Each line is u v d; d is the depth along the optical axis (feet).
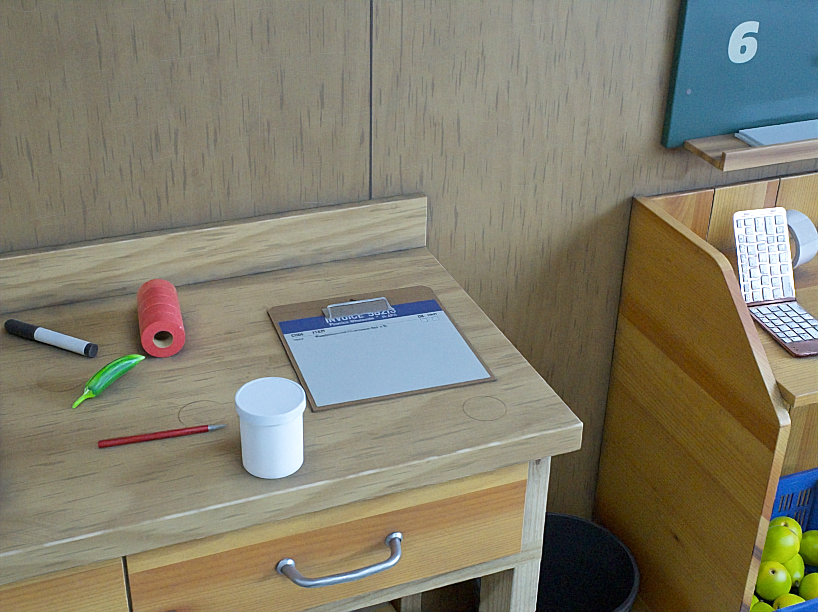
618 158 5.915
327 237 5.422
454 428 4.349
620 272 6.278
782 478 7.266
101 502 3.938
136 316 5.017
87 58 4.698
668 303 5.905
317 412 4.421
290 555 4.212
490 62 5.385
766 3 5.730
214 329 4.936
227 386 4.562
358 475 4.102
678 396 5.963
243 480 4.056
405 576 4.481
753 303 5.838
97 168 4.929
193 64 4.871
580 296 6.254
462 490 4.378
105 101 4.807
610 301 6.350
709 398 5.702
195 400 4.475
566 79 5.580
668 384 6.034
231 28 4.859
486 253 5.889
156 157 5.003
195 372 4.645
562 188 5.874
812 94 6.111
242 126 5.082
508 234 5.884
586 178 5.900
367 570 4.194
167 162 5.032
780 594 6.860
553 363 6.409
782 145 5.744
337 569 4.331
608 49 5.588
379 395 4.508
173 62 4.836
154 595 4.066
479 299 6.011
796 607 6.290
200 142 5.045
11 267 4.922
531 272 6.053
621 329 6.394
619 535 6.816
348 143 5.311
